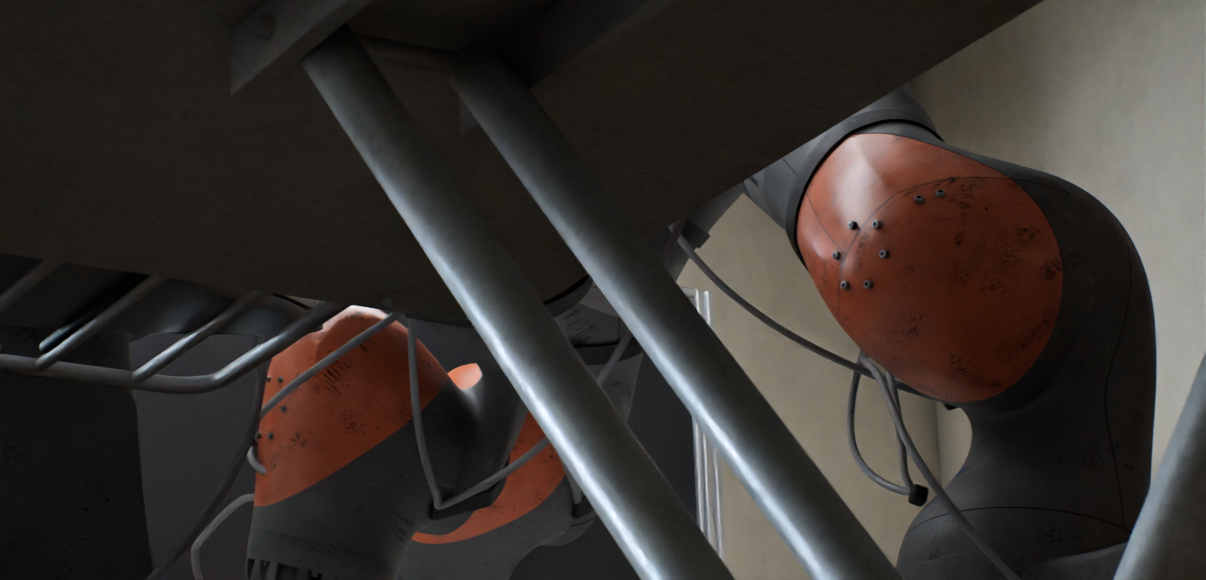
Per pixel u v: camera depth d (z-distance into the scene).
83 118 1.171
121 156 1.205
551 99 1.170
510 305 0.936
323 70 1.057
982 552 2.187
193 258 1.308
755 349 3.757
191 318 1.436
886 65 1.153
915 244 2.225
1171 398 3.506
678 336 0.963
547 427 0.902
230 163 1.215
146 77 1.139
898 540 3.776
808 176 2.368
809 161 2.375
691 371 0.951
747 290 3.777
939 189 2.246
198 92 1.153
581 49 1.073
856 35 1.127
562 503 2.727
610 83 1.159
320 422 2.250
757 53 1.139
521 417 2.278
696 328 0.964
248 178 1.230
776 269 3.807
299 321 1.427
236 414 3.063
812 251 2.318
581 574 3.215
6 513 1.725
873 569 0.869
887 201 2.253
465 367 2.729
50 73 1.132
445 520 2.305
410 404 2.260
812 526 0.888
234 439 3.054
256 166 1.219
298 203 1.256
